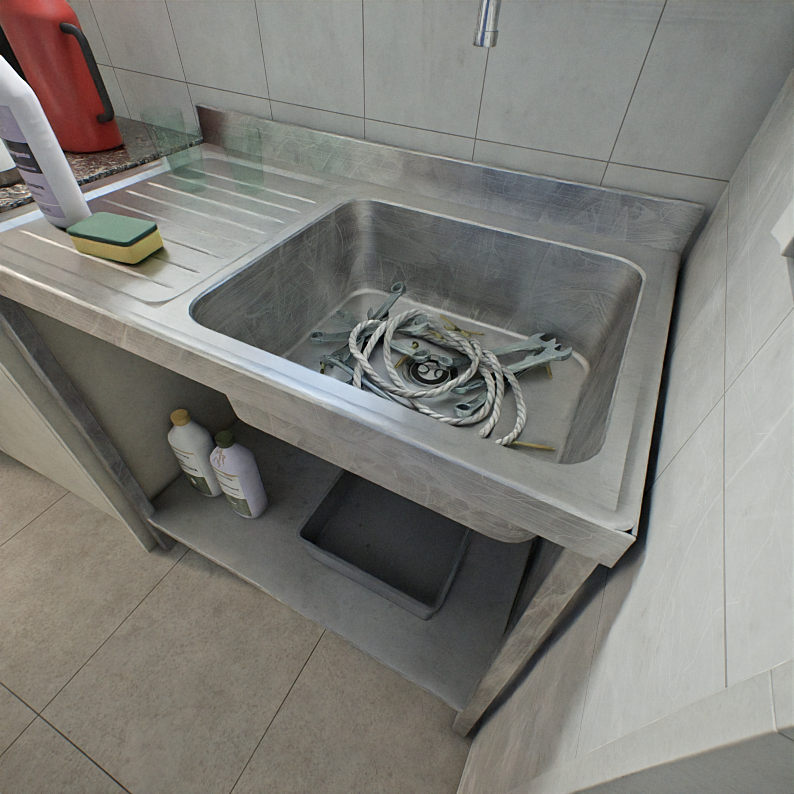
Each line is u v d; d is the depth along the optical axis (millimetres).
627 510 359
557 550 440
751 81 539
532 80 632
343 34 709
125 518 1132
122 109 1019
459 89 680
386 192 802
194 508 1163
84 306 537
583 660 401
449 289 815
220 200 770
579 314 731
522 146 687
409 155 761
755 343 300
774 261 327
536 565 1031
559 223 717
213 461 1013
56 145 617
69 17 757
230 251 649
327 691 1041
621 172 650
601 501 366
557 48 600
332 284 812
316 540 1106
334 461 587
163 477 1198
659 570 308
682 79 564
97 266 608
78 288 559
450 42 650
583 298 714
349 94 761
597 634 389
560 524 376
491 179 723
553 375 731
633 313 566
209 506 1168
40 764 948
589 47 585
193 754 960
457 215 743
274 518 1148
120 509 1107
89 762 950
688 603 251
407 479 527
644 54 566
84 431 899
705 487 287
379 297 877
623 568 387
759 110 551
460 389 678
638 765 231
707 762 188
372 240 829
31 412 881
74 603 1163
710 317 427
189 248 651
